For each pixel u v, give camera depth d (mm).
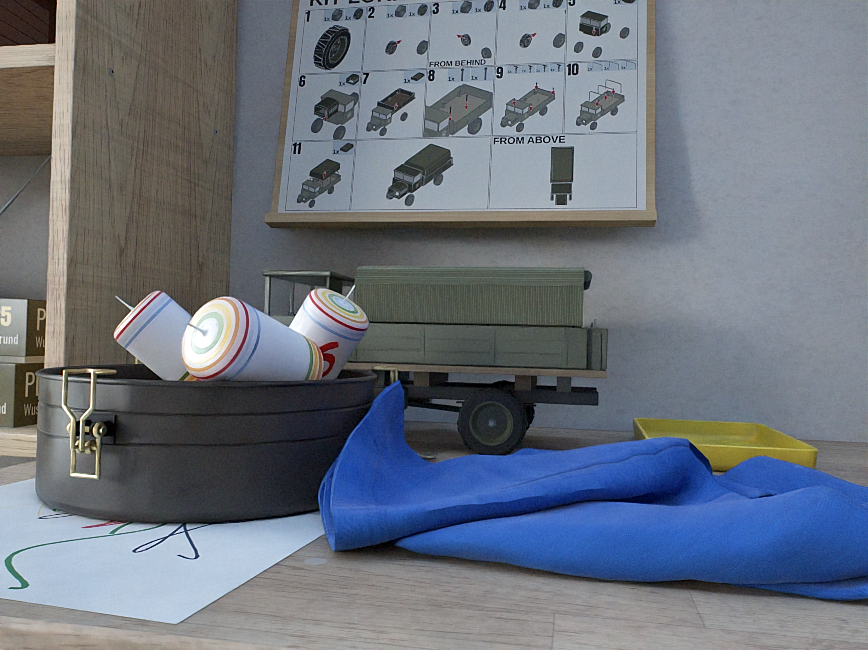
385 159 849
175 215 794
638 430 698
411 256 895
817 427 805
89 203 654
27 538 352
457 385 722
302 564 324
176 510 380
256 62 939
